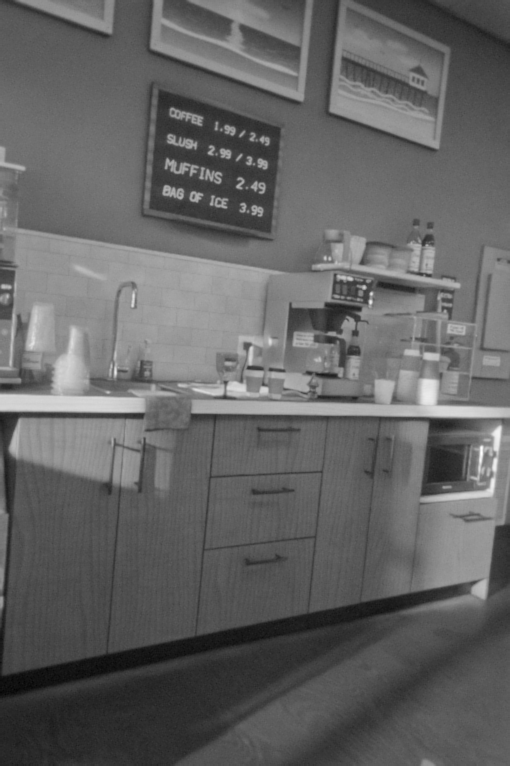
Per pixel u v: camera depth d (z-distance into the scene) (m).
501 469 3.753
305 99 2.760
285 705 1.897
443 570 2.696
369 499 2.415
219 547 2.074
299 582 2.274
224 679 2.007
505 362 3.677
